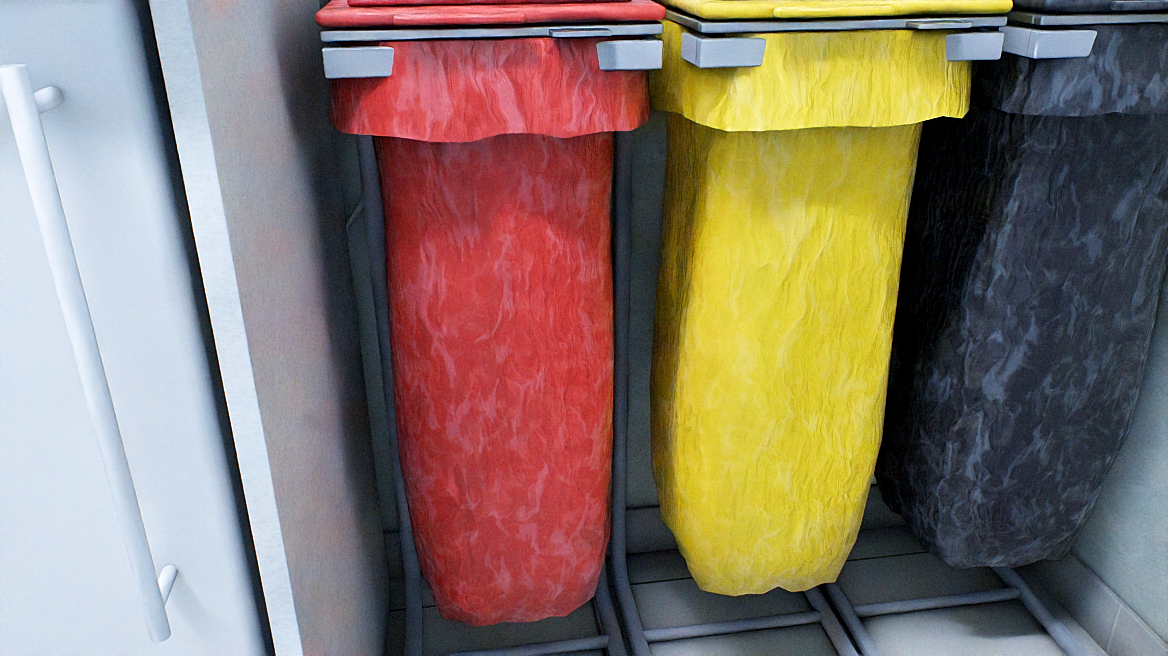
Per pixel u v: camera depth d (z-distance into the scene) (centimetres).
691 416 92.3
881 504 139.1
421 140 73.2
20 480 53.9
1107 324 91.5
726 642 118.9
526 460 87.2
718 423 89.9
